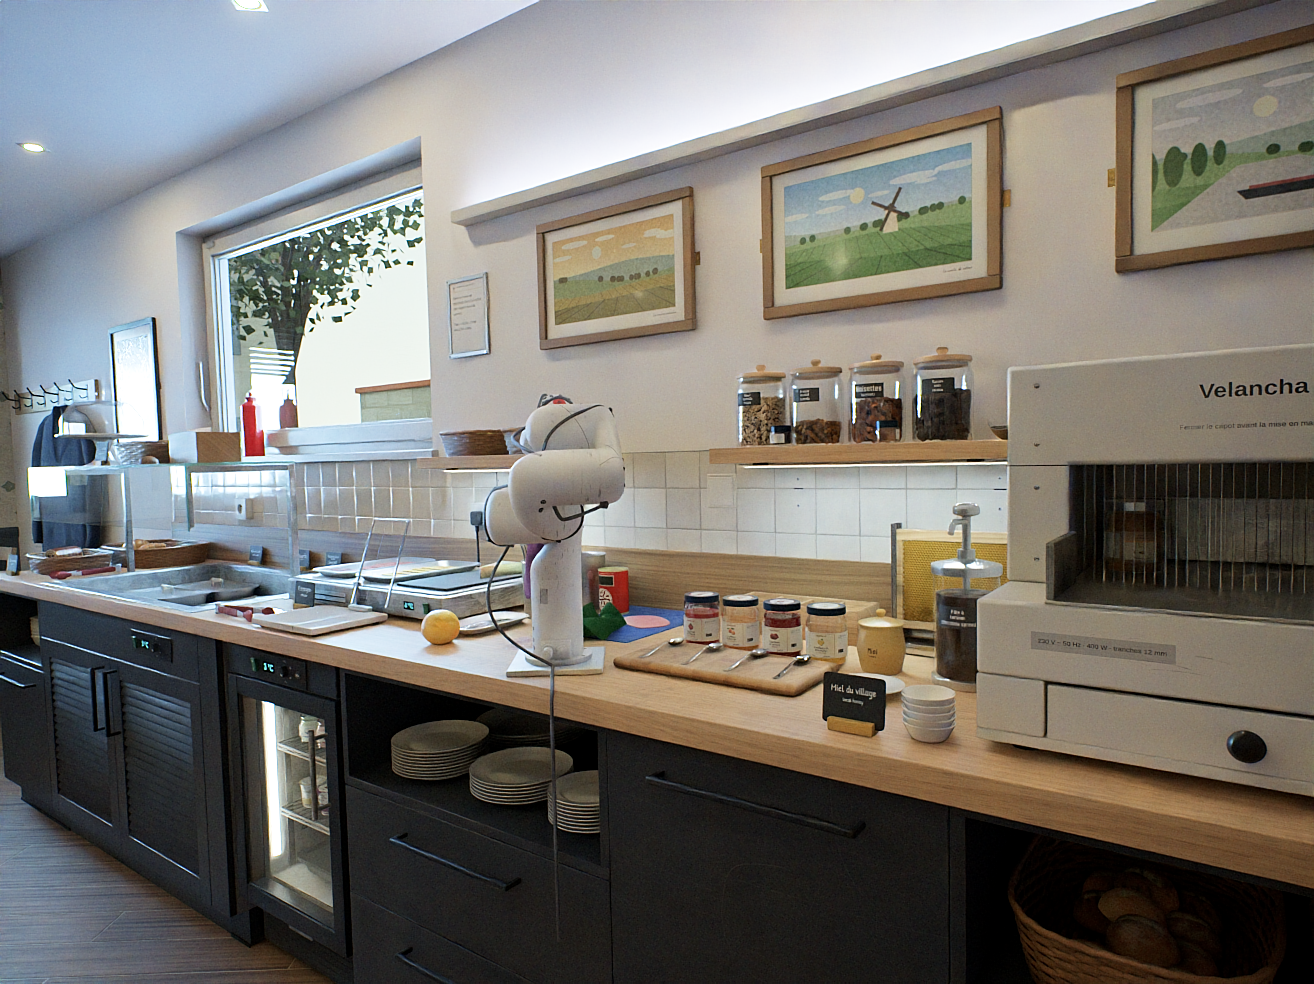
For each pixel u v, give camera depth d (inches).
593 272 84.80
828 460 61.85
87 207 152.74
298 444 126.79
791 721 46.49
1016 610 39.87
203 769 86.19
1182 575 45.53
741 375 68.36
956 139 62.87
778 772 45.38
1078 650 38.34
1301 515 47.29
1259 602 37.32
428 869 64.48
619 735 52.04
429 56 98.43
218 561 132.99
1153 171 55.47
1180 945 40.34
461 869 59.71
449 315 98.49
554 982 56.84
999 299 62.14
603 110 83.39
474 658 63.21
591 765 71.35
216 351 140.58
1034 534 45.03
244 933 87.08
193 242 141.04
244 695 81.09
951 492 64.87
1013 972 41.76
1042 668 39.33
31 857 107.93
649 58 79.70
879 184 66.60
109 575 117.40
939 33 63.60
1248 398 39.08
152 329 144.18
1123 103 55.96
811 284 70.60
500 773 65.70
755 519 75.48
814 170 69.83
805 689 52.18
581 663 59.08
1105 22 55.12
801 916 45.06
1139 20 53.98
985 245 62.07
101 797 104.06
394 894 67.36
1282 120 51.30
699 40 76.28
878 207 66.75
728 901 47.85
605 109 83.23
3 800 126.95
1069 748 38.83
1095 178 57.92
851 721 44.20
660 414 81.39
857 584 69.42
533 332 90.96
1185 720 36.03
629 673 57.70
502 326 93.77
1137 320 56.92
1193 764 35.93
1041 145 59.84
